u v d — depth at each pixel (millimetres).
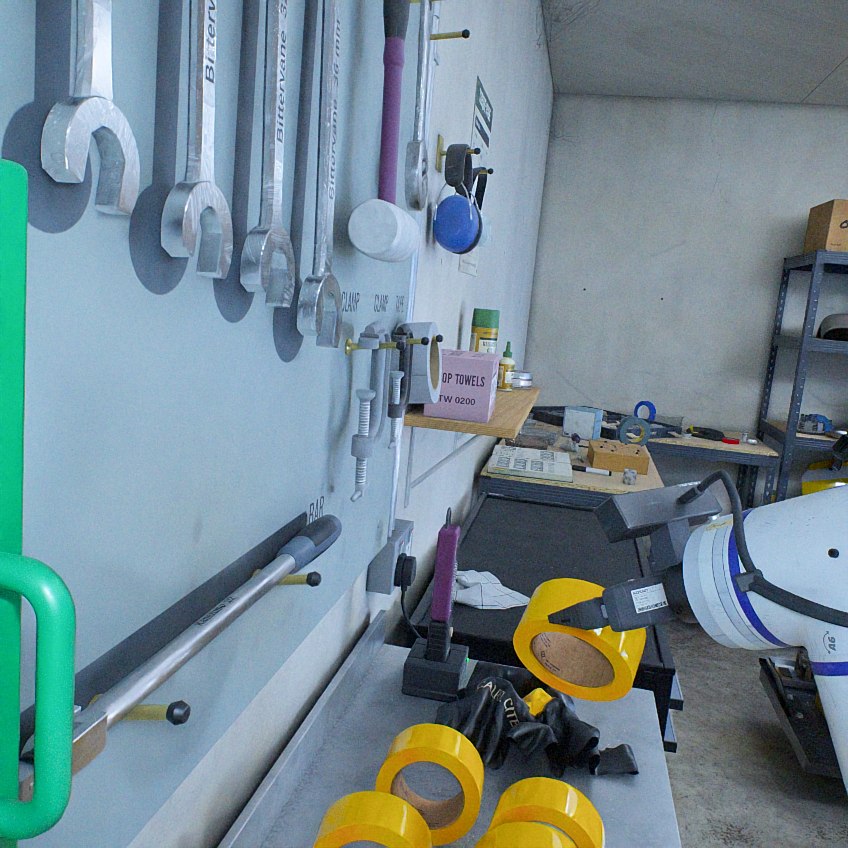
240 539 665
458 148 1399
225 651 663
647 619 614
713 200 4066
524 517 2239
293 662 960
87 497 444
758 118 3975
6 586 217
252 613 713
